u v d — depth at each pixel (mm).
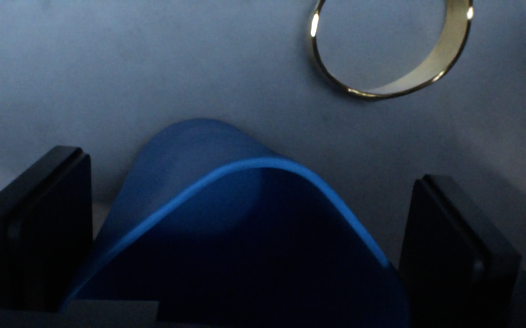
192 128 161
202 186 96
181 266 185
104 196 195
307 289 152
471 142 221
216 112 195
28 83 179
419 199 116
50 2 174
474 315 87
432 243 105
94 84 184
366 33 199
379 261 109
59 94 182
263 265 175
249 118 198
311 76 199
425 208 111
